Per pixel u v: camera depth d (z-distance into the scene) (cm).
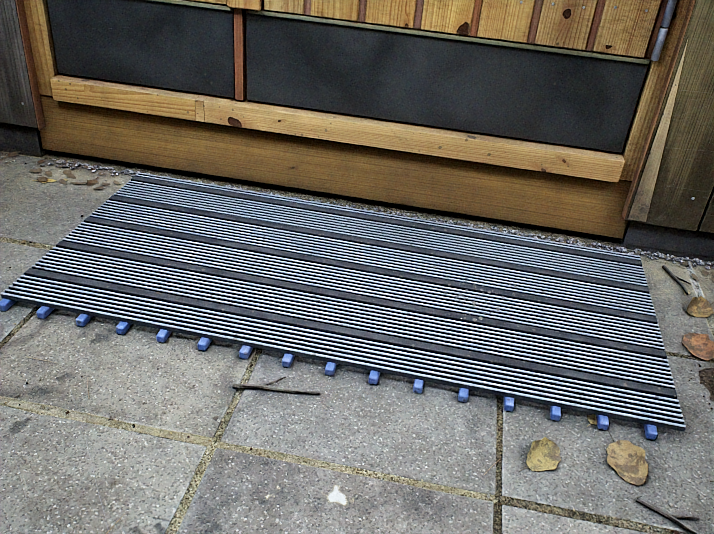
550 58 124.5
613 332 110.2
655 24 118.9
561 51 123.1
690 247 137.2
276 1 127.3
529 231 142.9
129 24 135.1
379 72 131.3
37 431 86.9
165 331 102.8
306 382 98.2
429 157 138.1
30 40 139.8
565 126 130.4
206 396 94.4
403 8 124.0
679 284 127.6
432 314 110.4
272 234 127.0
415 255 125.2
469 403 97.3
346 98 135.2
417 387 97.3
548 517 82.1
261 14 129.1
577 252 130.2
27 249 120.6
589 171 131.7
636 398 97.6
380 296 113.2
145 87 141.8
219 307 107.2
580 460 90.0
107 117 146.2
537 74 126.4
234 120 139.2
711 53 116.8
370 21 126.2
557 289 119.7
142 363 98.8
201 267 116.0
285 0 126.9
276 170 145.6
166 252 119.6
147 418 90.2
